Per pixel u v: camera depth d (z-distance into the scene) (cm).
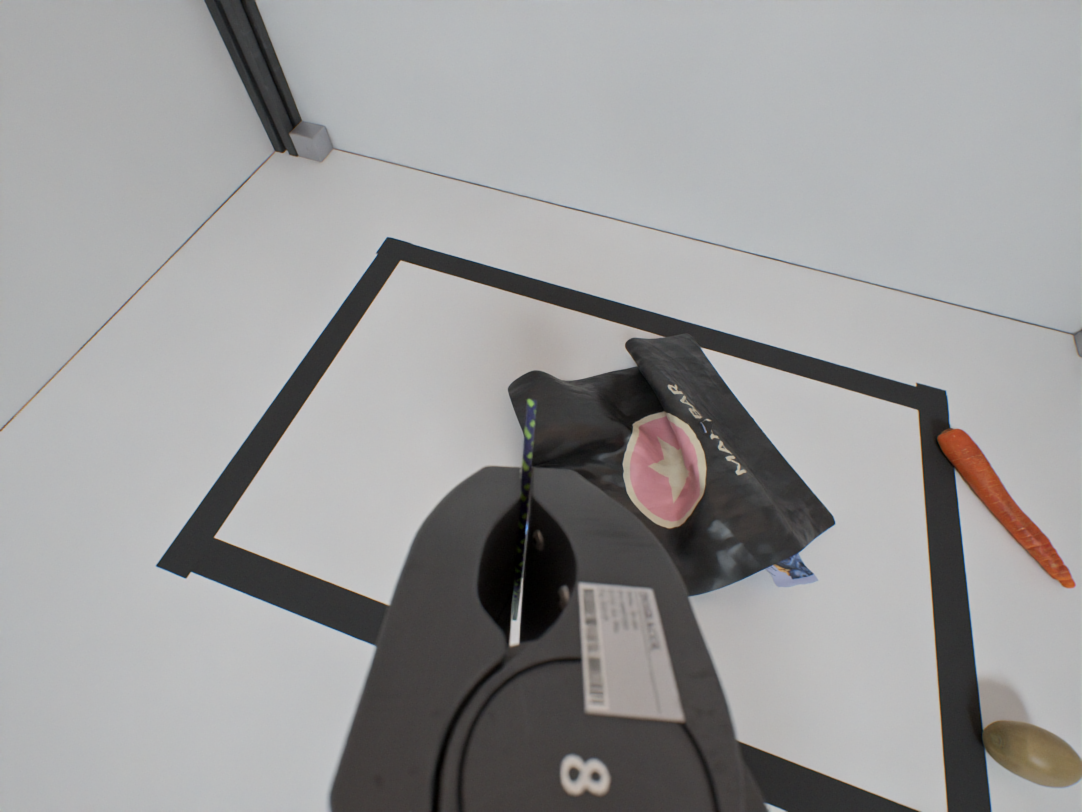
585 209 65.8
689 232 63.5
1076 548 45.4
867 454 49.5
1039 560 43.9
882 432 50.8
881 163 49.3
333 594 41.4
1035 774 33.8
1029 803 35.9
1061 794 36.2
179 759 35.5
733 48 45.1
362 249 61.3
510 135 60.1
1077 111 41.1
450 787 6.5
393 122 64.0
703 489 41.2
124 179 51.8
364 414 49.9
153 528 43.6
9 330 46.0
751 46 44.6
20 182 43.5
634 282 60.0
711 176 56.2
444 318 56.3
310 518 44.5
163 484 45.6
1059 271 52.6
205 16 54.9
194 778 35.0
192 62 55.0
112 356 52.3
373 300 57.3
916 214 52.4
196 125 57.7
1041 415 52.4
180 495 45.1
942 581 43.5
